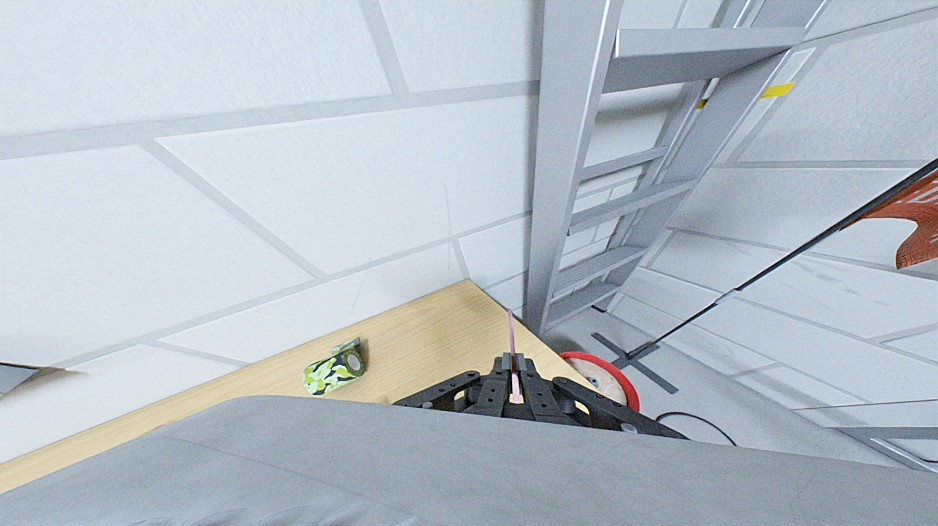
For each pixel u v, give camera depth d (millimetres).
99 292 196
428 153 247
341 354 263
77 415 264
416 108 214
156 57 134
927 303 363
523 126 278
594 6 151
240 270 239
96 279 190
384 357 302
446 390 108
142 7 123
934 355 385
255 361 336
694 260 615
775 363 598
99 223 169
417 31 179
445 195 293
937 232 254
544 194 297
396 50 181
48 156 140
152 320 232
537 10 206
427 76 201
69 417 261
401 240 309
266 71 157
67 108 132
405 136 225
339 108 189
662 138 434
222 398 286
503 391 99
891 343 416
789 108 364
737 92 325
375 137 214
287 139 186
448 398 107
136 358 251
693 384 731
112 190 161
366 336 344
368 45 172
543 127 239
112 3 118
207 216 196
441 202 298
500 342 292
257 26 143
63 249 169
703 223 550
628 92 319
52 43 118
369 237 283
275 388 287
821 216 399
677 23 282
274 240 235
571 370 243
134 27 125
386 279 347
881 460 525
